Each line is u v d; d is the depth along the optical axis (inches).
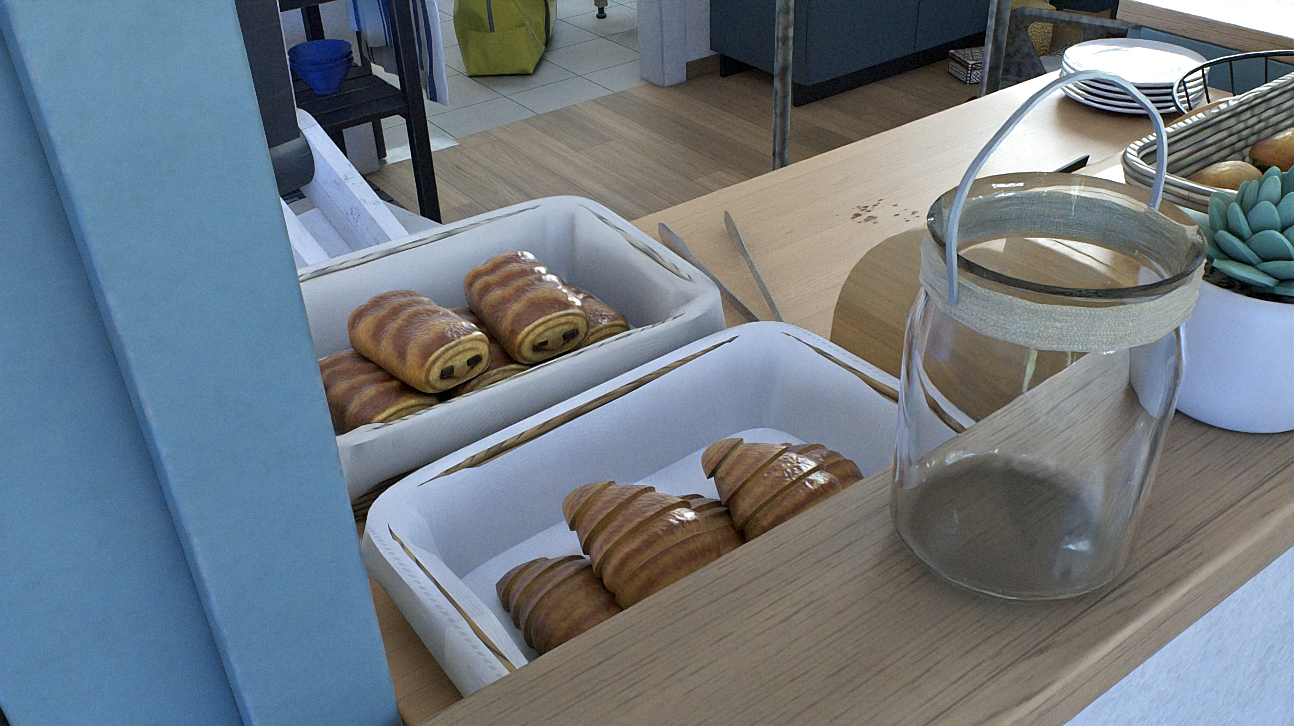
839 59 140.16
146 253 10.15
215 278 10.63
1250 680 21.20
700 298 33.64
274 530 12.27
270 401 11.55
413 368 31.47
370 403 31.87
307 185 81.93
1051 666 14.80
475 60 155.54
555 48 166.33
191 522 11.62
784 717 14.29
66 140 9.35
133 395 11.12
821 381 30.70
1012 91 54.52
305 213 81.72
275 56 74.76
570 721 14.36
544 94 150.62
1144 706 18.08
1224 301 17.46
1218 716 20.98
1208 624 18.18
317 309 36.03
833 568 16.45
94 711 12.96
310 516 12.47
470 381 32.99
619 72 156.66
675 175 127.58
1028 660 14.90
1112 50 54.13
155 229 10.10
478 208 122.41
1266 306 17.13
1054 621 15.45
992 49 69.82
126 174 9.75
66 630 12.30
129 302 10.25
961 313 13.81
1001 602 15.77
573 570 25.51
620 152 133.57
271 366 11.38
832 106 143.15
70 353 11.02
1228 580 16.77
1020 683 14.59
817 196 45.73
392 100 98.20
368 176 130.56
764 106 144.03
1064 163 47.46
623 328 35.56
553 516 29.26
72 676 12.59
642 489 25.82
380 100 98.31
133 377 10.63
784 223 43.85
